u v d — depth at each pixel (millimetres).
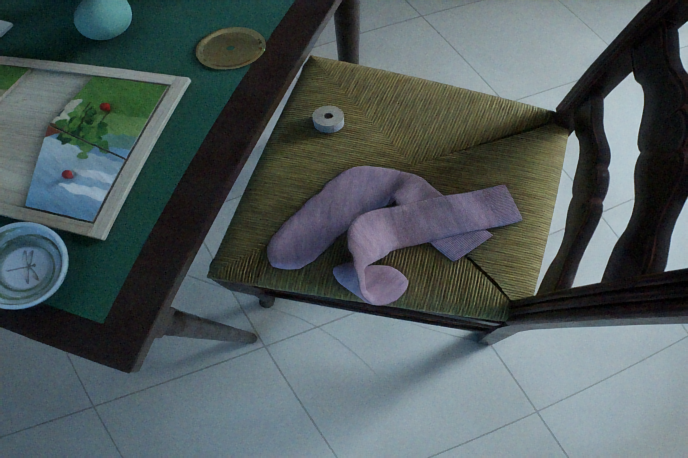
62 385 1109
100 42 553
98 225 468
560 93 1354
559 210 1239
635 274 436
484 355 1125
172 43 549
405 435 1068
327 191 763
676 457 1027
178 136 507
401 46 1412
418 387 1104
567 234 659
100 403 1096
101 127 504
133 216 478
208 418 1085
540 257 737
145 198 485
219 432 1074
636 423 1060
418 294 717
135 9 570
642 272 426
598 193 623
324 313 1164
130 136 499
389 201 747
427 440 1063
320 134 803
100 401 1097
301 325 1156
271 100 519
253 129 508
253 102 518
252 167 1290
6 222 479
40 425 1076
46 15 574
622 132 1312
